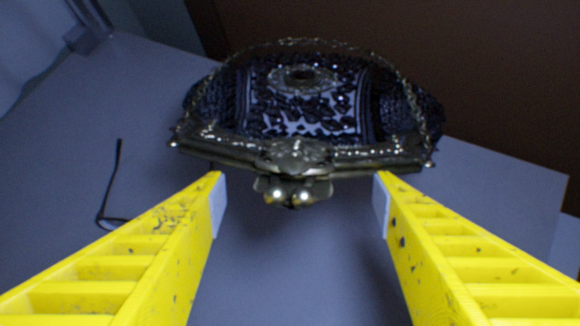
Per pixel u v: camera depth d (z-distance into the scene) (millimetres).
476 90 556
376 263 437
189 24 807
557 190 449
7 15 611
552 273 75
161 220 101
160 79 639
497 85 530
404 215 103
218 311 435
